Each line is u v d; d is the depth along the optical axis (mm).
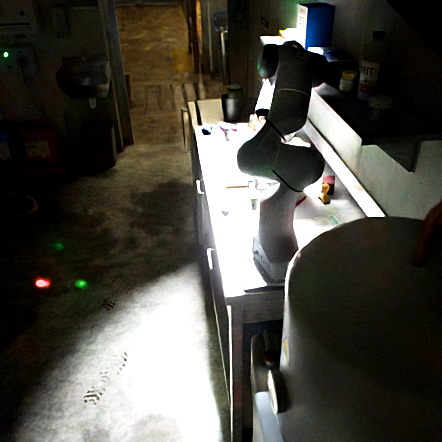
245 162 1221
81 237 3085
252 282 1310
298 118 1198
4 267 2820
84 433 1873
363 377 699
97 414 1947
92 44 3715
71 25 3614
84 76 3502
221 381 2080
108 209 3394
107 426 1898
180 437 1852
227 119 2606
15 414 1953
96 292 2609
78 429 1889
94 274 2747
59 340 2305
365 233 928
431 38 1097
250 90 3891
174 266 2801
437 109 1162
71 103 3959
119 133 4174
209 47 6392
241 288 1309
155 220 3253
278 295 1307
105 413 1950
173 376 2107
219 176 1912
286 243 1308
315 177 1183
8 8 3339
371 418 732
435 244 886
